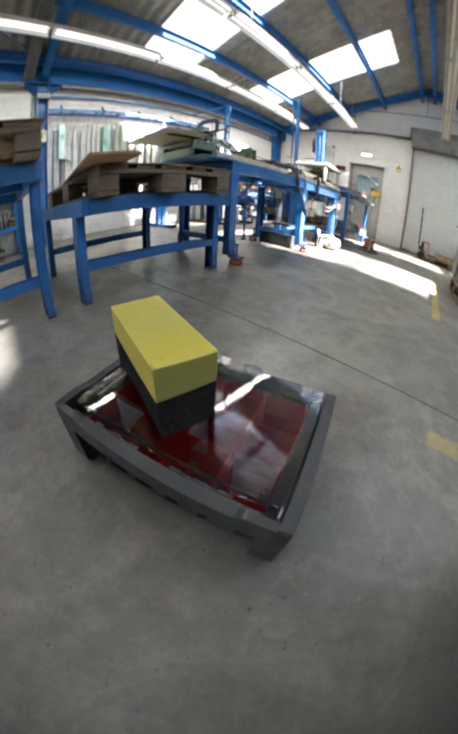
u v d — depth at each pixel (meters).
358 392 0.739
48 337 0.921
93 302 1.232
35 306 1.196
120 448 0.363
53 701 0.099
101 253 2.318
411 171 4.369
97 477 0.460
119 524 0.380
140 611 0.248
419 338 1.093
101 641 0.192
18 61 1.350
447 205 4.138
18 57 1.323
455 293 2.084
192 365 0.359
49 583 0.247
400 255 4.221
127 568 0.310
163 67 2.638
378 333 1.097
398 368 0.858
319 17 1.675
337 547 0.354
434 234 4.690
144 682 0.152
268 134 5.681
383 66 2.560
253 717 0.120
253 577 0.316
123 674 0.157
